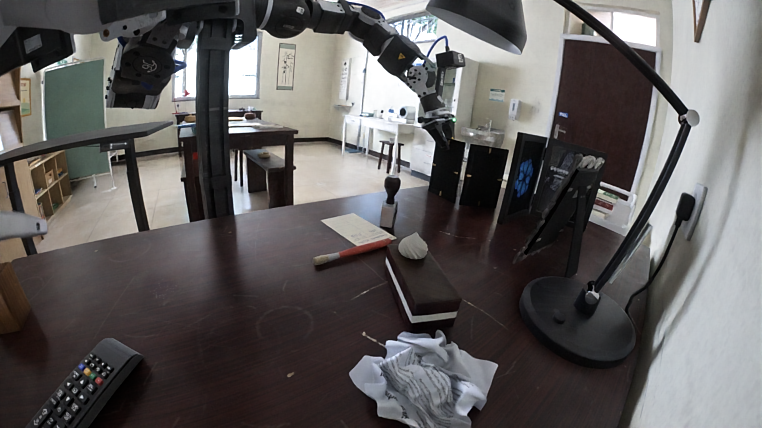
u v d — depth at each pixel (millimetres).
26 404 70
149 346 195
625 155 2069
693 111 154
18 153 582
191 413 152
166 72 228
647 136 1842
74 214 1743
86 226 1610
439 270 316
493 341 268
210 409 161
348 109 5591
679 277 246
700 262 184
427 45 3721
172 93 4068
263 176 2775
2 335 98
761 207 76
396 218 554
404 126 3762
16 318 119
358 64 5114
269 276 335
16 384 75
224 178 527
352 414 184
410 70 630
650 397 152
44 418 65
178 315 242
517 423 177
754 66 77
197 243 379
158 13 111
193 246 370
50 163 1556
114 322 204
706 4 185
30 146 754
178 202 2316
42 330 143
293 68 5314
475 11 237
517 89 2848
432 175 732
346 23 580
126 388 147
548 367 232
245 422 160
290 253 392
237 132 1689
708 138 251
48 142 815
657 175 1311
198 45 408
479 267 409
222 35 420
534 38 2509
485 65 3091
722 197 161
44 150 633
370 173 3934
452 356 230
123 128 1086
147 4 69
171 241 371
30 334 128
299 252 398
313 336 255
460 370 219
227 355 214
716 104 211
